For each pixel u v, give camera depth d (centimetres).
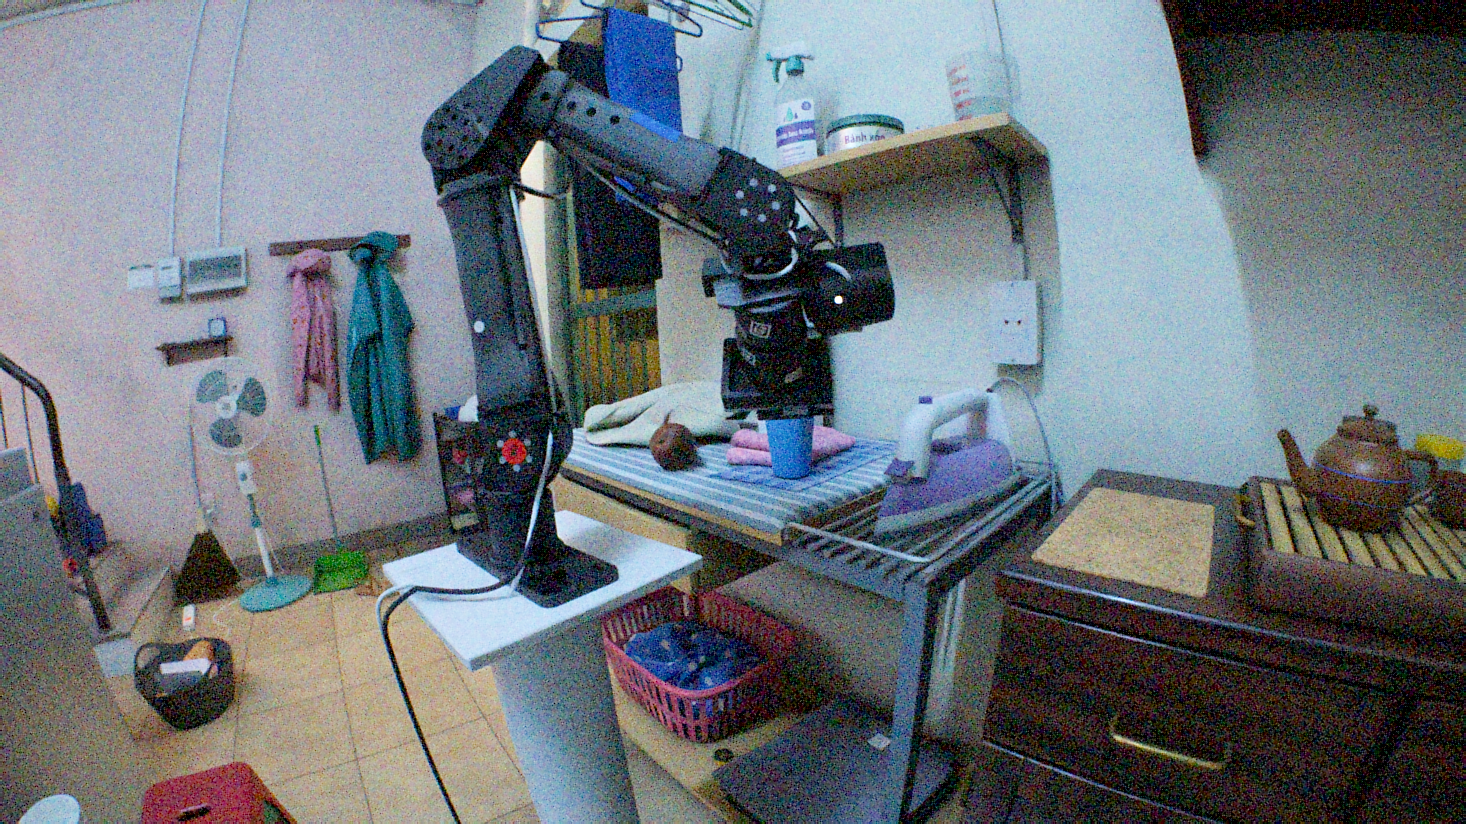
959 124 60.6
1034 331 71.6
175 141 155.0
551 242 224.1
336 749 111.2
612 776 48.7
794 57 85.8
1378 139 30.9
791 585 124.2
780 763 87.7
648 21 94.5
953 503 59.6
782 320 41.2
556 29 173.2
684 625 132.7
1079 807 37.4
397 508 267.8
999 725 43.7
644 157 38.6
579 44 98.2
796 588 123.1
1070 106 62.6
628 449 98.1
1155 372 62.1
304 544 231.4
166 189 158.0
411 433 260.9
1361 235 36.5
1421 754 14.4
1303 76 36.3
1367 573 21.4
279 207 203.5
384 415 249.7
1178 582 34.3
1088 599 36.4
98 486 149.1
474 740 124.8
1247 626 26.9
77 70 98.8
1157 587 34.6
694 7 115.9
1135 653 33.9
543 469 42.0
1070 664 38.2
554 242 225.0
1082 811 37.2
